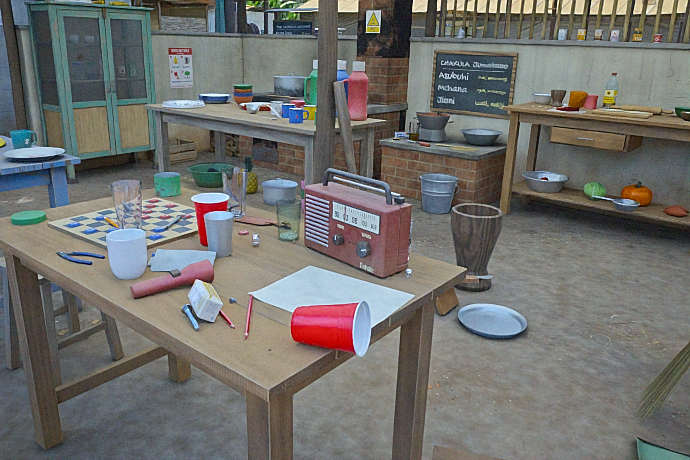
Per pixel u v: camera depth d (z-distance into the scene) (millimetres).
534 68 4618
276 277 1257
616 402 2083
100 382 1873
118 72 5224
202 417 1931
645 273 3326
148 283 1137
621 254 3630
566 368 2300
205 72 6356
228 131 3530
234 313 1085
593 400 2092
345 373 2219
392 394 2094
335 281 1245
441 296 2733
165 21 18856
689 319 2759
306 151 3126
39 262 1307
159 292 1163
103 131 5092
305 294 1176
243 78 6804
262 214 1716
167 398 2027
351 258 1317
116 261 1195
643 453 1804
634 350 2454
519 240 3837
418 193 4776
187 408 1975
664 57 4019
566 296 2980
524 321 2635
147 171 5489
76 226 1516
